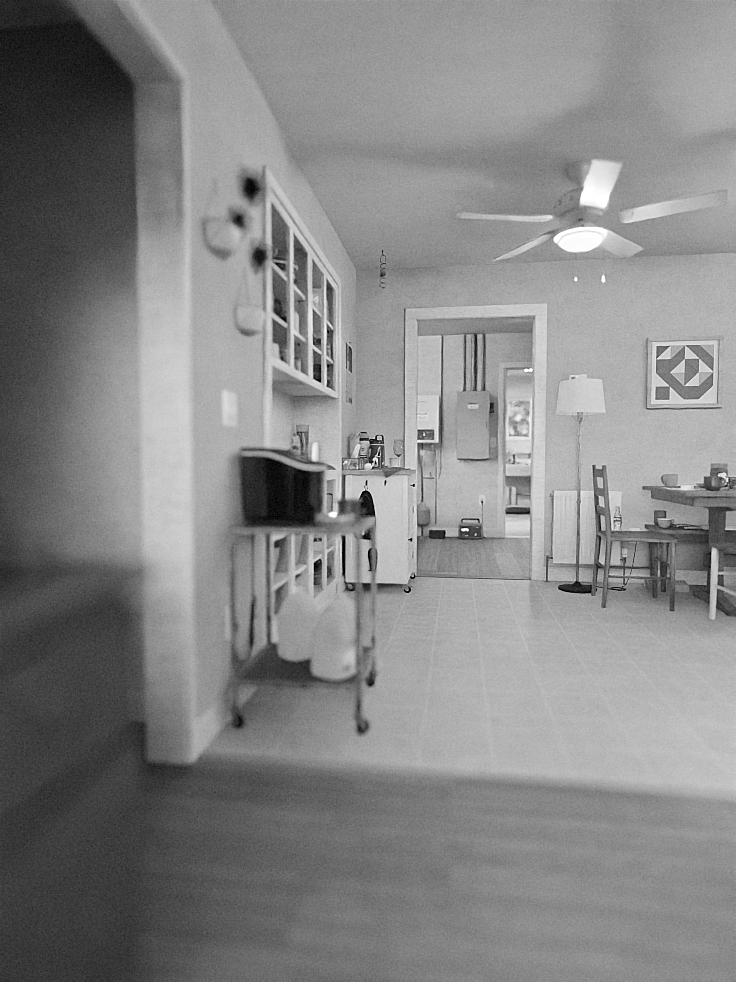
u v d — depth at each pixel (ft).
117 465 7.110
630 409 15.155
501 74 7.894
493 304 15.530
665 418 15.043
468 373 24.282
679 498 12.361
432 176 10.729
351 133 9.319
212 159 6.685
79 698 2.126
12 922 1.812
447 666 9.089
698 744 6.593
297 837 4.965
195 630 6.340
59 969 2.029
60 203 7.064
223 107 6.983
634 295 15.017
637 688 8.213
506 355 24.031
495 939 3.908
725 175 10.689
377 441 14.711
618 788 5.690
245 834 5.005
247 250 7.808
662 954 3.790
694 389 14.881
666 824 5.144
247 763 6.177
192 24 6.163
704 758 6.283
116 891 2.367
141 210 5.968
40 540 2.301
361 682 6.786
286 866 4.610
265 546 8.597
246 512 7.290
